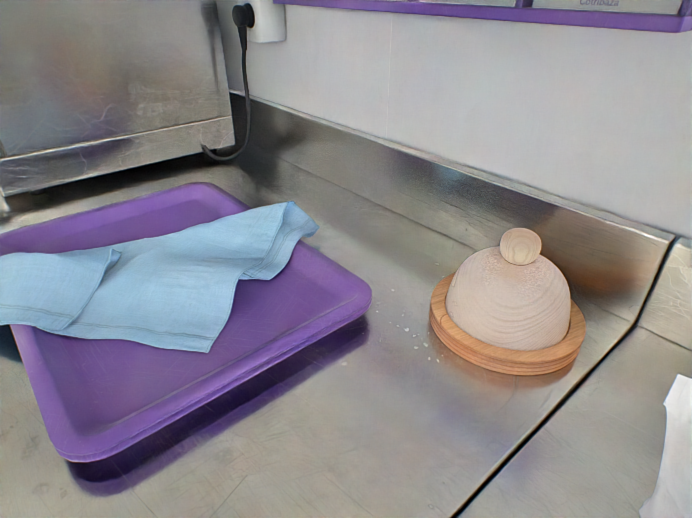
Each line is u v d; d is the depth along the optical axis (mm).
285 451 345
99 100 725
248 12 750
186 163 871
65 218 613
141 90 759
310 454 343
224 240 565
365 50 659
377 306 496
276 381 404
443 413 375
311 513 305
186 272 488
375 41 639
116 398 372
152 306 469
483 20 508
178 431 360
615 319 478
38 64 656
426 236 629
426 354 433
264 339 433
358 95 703
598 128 456
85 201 724
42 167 711
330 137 750
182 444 350
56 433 326
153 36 739
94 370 399
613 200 469
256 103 892
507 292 407
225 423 366
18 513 306
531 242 408
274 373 412
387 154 661
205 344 423
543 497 315
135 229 619
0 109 649
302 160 838
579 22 401
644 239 434
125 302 472
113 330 435
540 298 403
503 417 372
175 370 399
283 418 370
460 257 582
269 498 314
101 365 404
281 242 561
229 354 416
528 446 349
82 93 706
